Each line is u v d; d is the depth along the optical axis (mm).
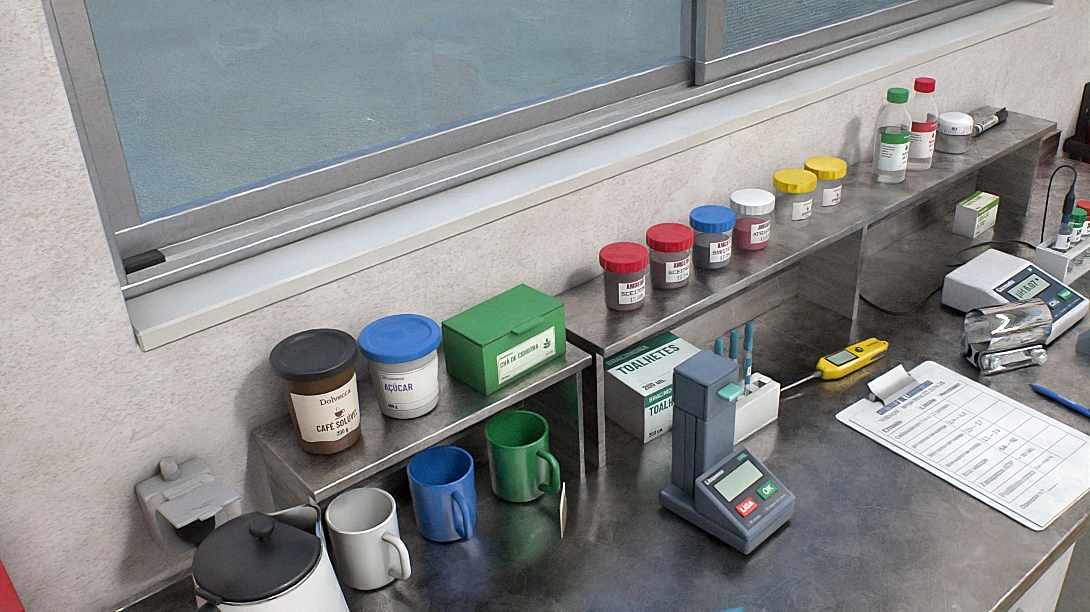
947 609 1087
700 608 1108
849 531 1204
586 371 1275
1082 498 1233
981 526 1199
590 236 1353
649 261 1420
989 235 1895
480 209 1207
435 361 1098
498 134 1347
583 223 1335
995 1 2004
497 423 1292
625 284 1277
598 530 1227
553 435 1331
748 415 1357
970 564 1145
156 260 1060
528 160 1338
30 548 983
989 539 1179
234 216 1137
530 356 1171
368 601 1139
